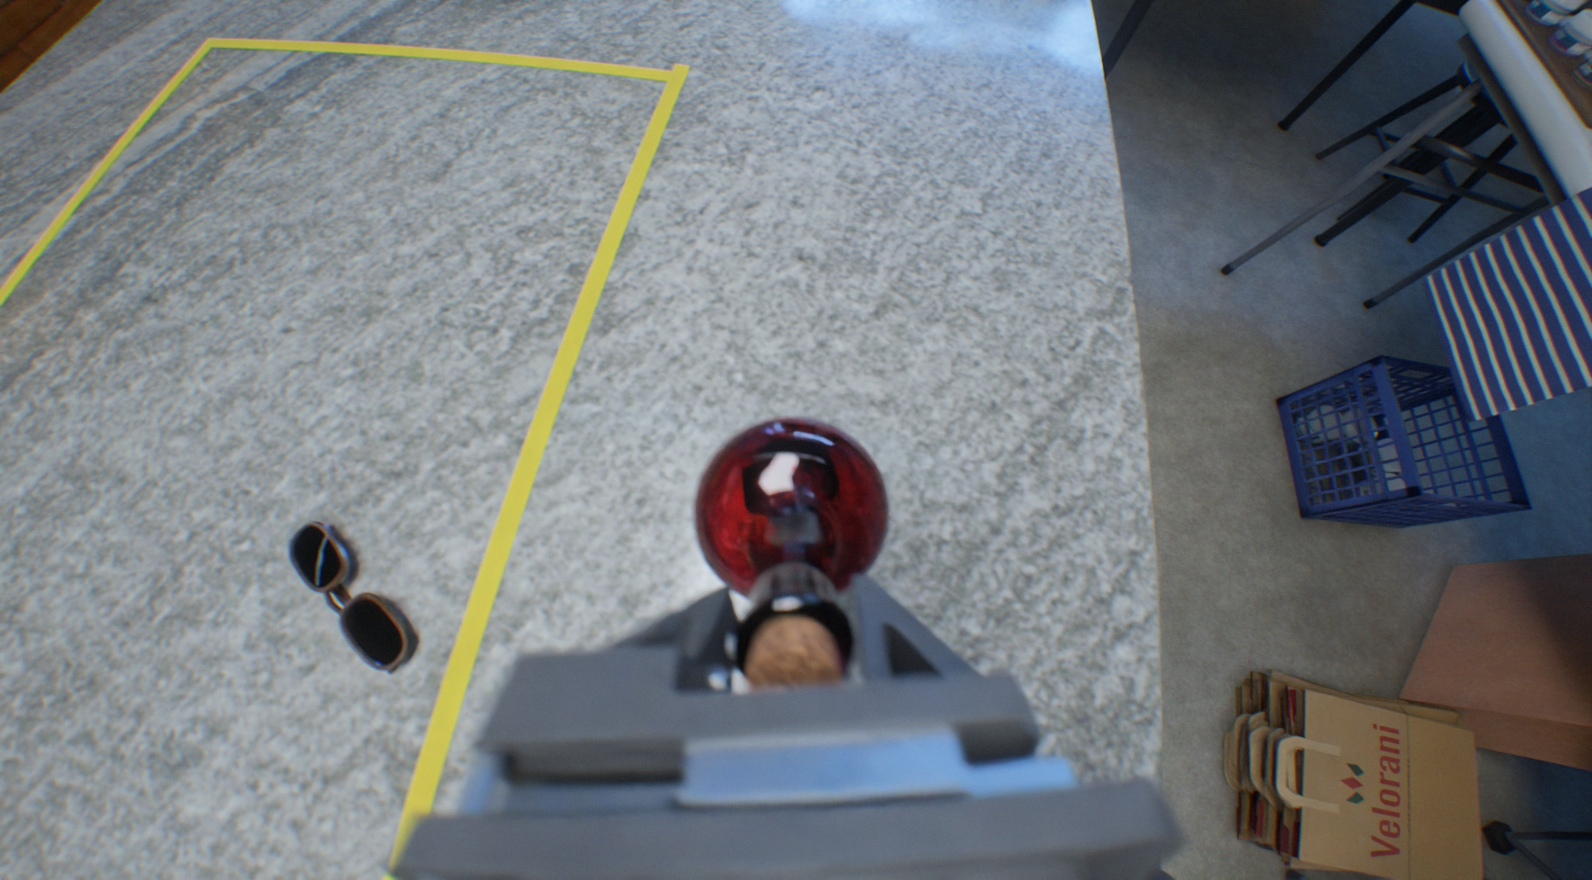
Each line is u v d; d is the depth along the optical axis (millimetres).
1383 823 780
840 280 403
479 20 505
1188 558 1094
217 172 424
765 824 59
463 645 301
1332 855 764
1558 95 626
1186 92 1659
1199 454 1183
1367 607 1067
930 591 324
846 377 374
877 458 353
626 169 435
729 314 388
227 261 390
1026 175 453
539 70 478
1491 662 884
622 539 327
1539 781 937
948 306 399
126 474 325
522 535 325
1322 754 822
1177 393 1238
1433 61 1896
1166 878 245
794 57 496
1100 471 357
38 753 261
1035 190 447
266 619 299
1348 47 1863
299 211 410
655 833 59
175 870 247
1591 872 875
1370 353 1314
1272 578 1084
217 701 280
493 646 302
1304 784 805
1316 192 1527
